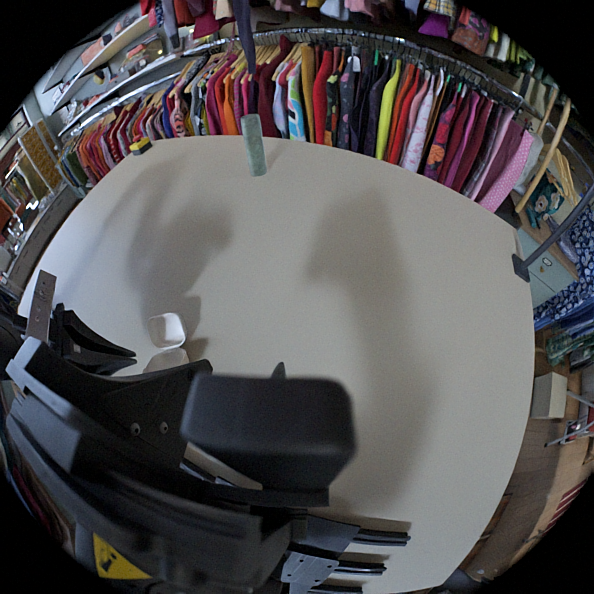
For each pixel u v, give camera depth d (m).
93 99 0.584
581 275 0.398
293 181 0.442
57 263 0.397
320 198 0.416
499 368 0.264
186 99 0.535
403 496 0.200
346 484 0.217
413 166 0.509
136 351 0.294
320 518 0.178
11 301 0.893
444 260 0.353
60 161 1.033
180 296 0.333
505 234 0.392
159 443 0.077
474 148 0.379
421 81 0.357
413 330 0.301
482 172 0.434
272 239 0.373
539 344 0.928
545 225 0.516
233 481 0.220
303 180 0.443
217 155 0.517
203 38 0.457
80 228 0.448
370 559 0.150
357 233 0.376
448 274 0.340
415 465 0.220
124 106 0.703
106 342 0.203
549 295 0.620
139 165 0.560
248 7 0.161
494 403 0.241
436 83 0.321
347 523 0.175
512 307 0.309
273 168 0.468
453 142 0.375
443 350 0.286
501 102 0.215
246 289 0.335
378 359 0.286
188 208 0.421
